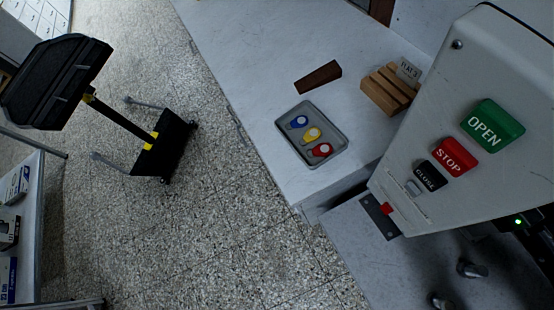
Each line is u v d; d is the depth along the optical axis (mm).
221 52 757
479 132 103
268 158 542
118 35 2518
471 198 140
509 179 105
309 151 506
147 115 1752
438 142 146
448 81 114
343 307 849
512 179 103
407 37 516
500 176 110
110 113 1160
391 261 441
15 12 2198
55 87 968
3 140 2673
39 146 1735
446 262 404
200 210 1258
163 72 1896
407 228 272
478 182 128
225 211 1201
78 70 941
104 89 2157
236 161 1296
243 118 616
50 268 1515
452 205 164
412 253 432
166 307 1110
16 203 1586
